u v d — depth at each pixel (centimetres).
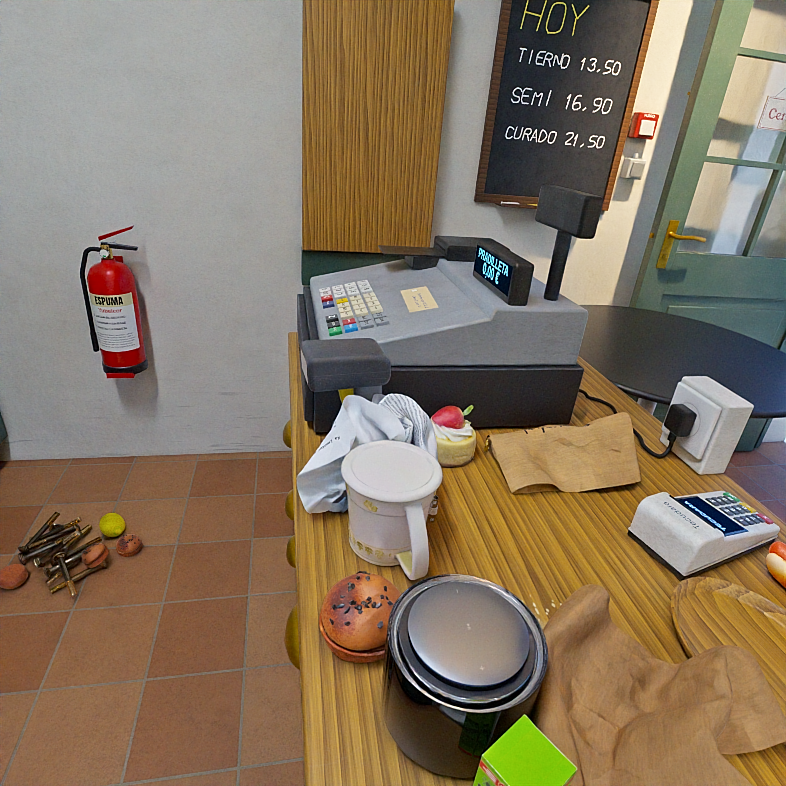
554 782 26.8
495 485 68.2
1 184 163.1
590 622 44.4
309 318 88.7
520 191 195.0
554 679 38.2
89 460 212.2
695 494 64.0
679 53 183.3
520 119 182.9
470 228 199.3
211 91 162.5
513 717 33.5
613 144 193.2
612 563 57.0
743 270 211.4
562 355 77.8
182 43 155.2
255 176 176.5
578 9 169.8
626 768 36.1
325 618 43.9
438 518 61.4
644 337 176.6
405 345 72.1
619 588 53.8
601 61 178.8
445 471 70.1
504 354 75.8
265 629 148.8
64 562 157.8
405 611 38.7
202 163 171.6
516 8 166.5
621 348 164.8
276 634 147.6
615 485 68.2
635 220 210.5
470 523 61.1
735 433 71.4
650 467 75.0
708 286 212.4
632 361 155.4
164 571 164.4
